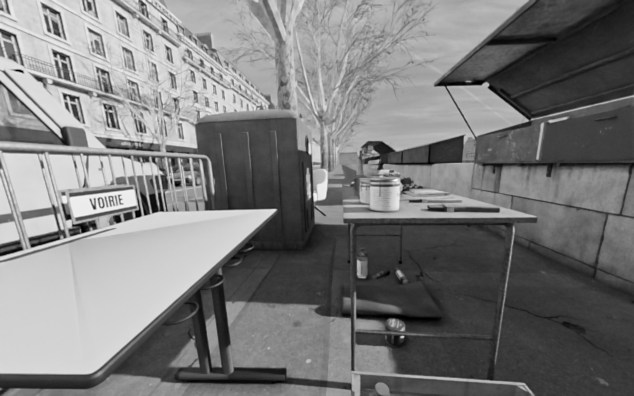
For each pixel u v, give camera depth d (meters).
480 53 2.090
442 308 1.389
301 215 2.350
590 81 1.984
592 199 1.680
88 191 1.086
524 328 1.203
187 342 1.185
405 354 1.066
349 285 1.644
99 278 0.349
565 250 1.888
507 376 0.941
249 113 2.242
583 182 1.741
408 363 1.018
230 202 2.404
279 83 5.327
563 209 1.901
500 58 2.183
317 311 1.401
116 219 2.655
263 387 0.930
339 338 1.177
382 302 1.433
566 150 1.763
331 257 2.206
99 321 0.249
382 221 0.718
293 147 2.218
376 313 1.304
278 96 5.418
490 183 2.826
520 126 2.838
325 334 1.208
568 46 1.857
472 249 2.287
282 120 2.178
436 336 0.823
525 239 2.304
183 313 1.425
